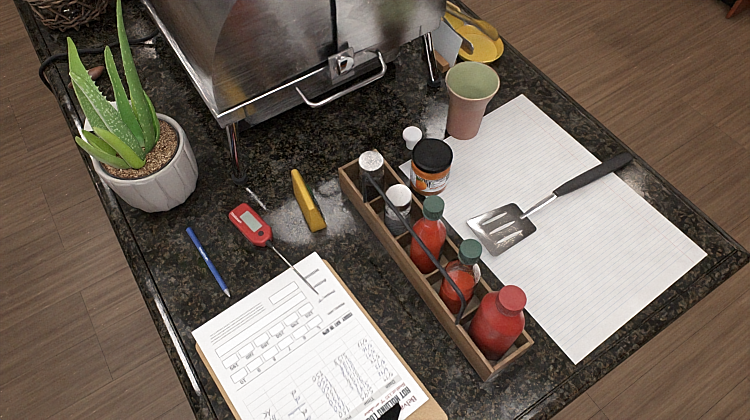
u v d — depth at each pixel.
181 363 0.720
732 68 2.265
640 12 2.464
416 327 0.738
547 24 2.424
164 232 0.822
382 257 0.796
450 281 0.621
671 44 2.347
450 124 0.892
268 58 0.713
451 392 0.691
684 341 1.637
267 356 0.713
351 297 0.759
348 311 0.746
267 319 0.741
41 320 1.689
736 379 1.575
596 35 2.382
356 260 0.794
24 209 1.913
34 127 2.119
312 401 0.682
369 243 0.809
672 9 2.473
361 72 0.904
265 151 0.905
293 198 0.854
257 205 0.847
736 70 2.258
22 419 1.531
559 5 2.495
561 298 0.759
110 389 1.574
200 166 0.889
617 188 0.859
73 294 1.736
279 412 0.675
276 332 0.731
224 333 0.730
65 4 1.006
